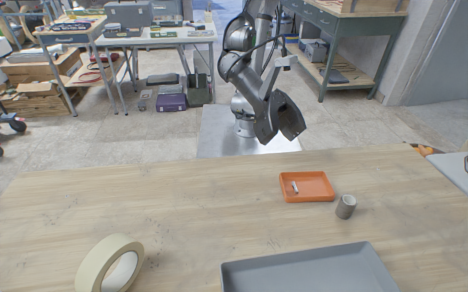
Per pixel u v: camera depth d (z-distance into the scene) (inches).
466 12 81.13
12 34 145.77
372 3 83.01
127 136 86.69
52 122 93.62
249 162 29.00
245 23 24.51
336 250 19.39
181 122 93.61
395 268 19.40
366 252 19.47
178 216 23.17
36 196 25.04
